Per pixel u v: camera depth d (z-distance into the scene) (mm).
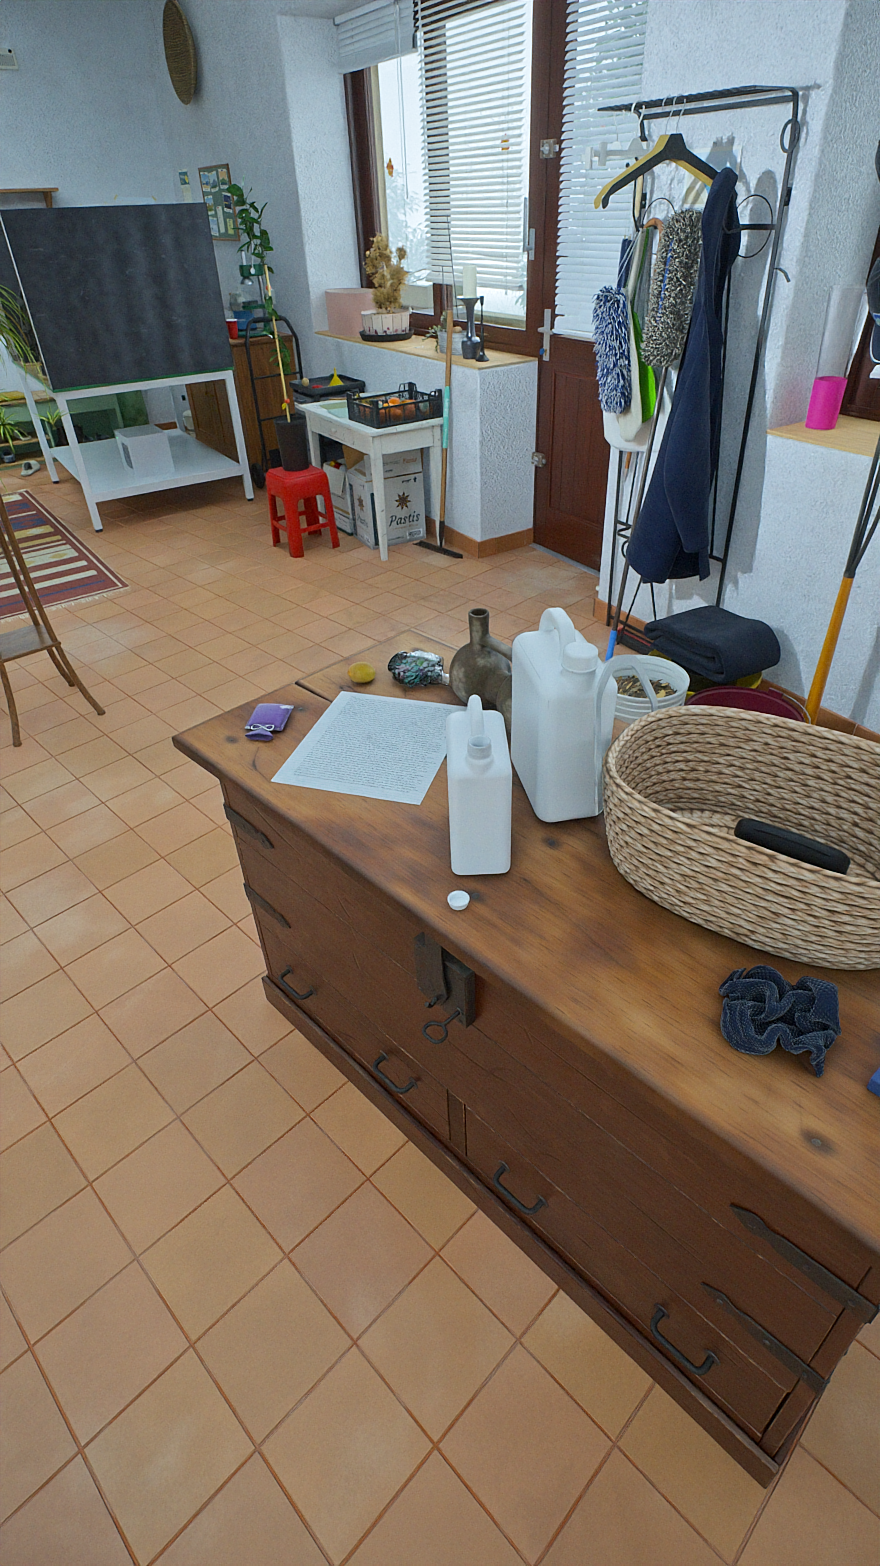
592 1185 1187
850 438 2502
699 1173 973
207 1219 1540
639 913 1100
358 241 4906
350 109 4529
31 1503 1209
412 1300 1415
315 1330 1383
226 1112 1722
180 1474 1231
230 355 4787
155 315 4475
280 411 5489
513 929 1083
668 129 2549
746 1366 1097
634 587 3399
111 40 5565
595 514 3985
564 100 3280
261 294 5157
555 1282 1423
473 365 3822
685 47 2411
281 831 1450
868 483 2215
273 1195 1574
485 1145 1412
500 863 1151
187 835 2488
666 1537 1156
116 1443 1264
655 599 3319
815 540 2611
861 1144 824
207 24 4833
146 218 4235
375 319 4496
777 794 1214
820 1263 881
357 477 4351
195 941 2127
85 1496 1213
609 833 1139
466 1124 1433
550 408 3981
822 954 987
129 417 6537
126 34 5592
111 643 3617
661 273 2647
